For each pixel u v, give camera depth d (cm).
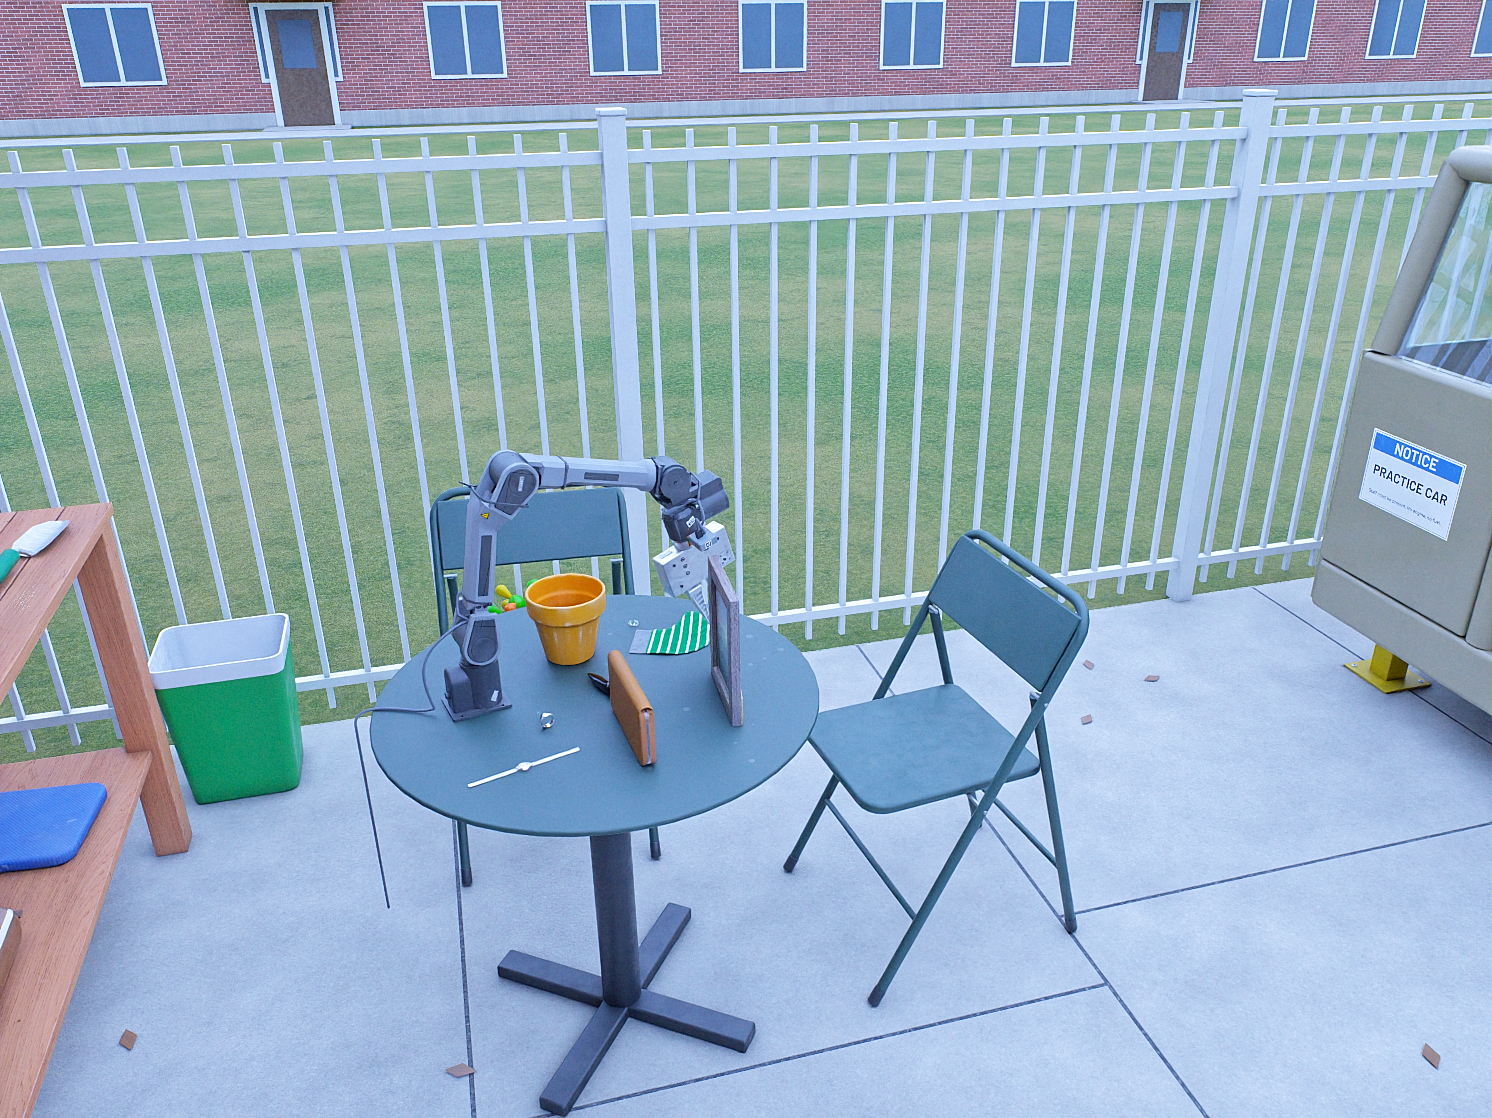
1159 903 253.9
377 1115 206.4
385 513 303.4
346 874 265.4
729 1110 206.6
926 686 338.0
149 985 235.1
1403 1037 219.8
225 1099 209.8
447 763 180.3
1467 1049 217.1
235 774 288.0
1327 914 250.2
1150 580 381.7
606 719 191.3
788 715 191.8
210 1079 213.9
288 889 261.0
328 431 291.0
